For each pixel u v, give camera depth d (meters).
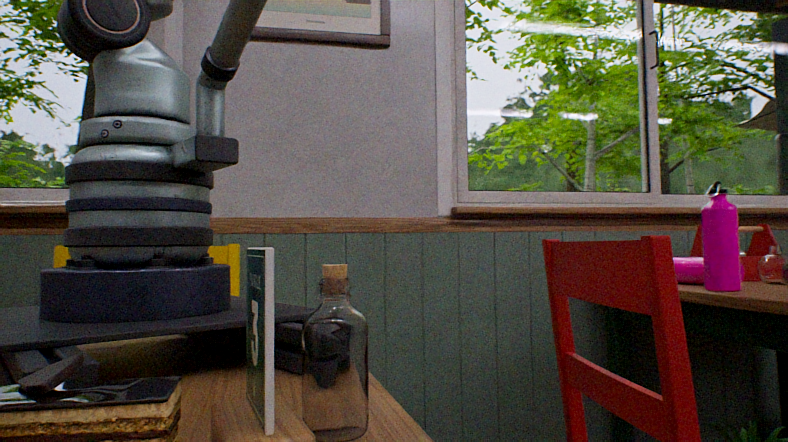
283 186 1.536
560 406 1.671
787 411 1.727
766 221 1.870
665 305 0.634
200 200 0.553
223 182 1.501
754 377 1.826
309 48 1.574
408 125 1.625
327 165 1.566
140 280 0.483
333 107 1.579
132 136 0.515
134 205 0.502
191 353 0.579
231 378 0.467
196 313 0.514
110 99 0.529
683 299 1.284
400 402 1.567
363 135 1.594
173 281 0.498
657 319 0.642
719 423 1.787
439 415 1.589
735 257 1.227
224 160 0.493
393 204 1.601
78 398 0.247
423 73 1.644
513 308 1.657
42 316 0.498
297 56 1.566
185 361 0.539
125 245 0.498
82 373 0.337
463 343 1.617
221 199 1.498
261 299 0.275
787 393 1.726
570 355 0.941
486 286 1.643
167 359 0.549
